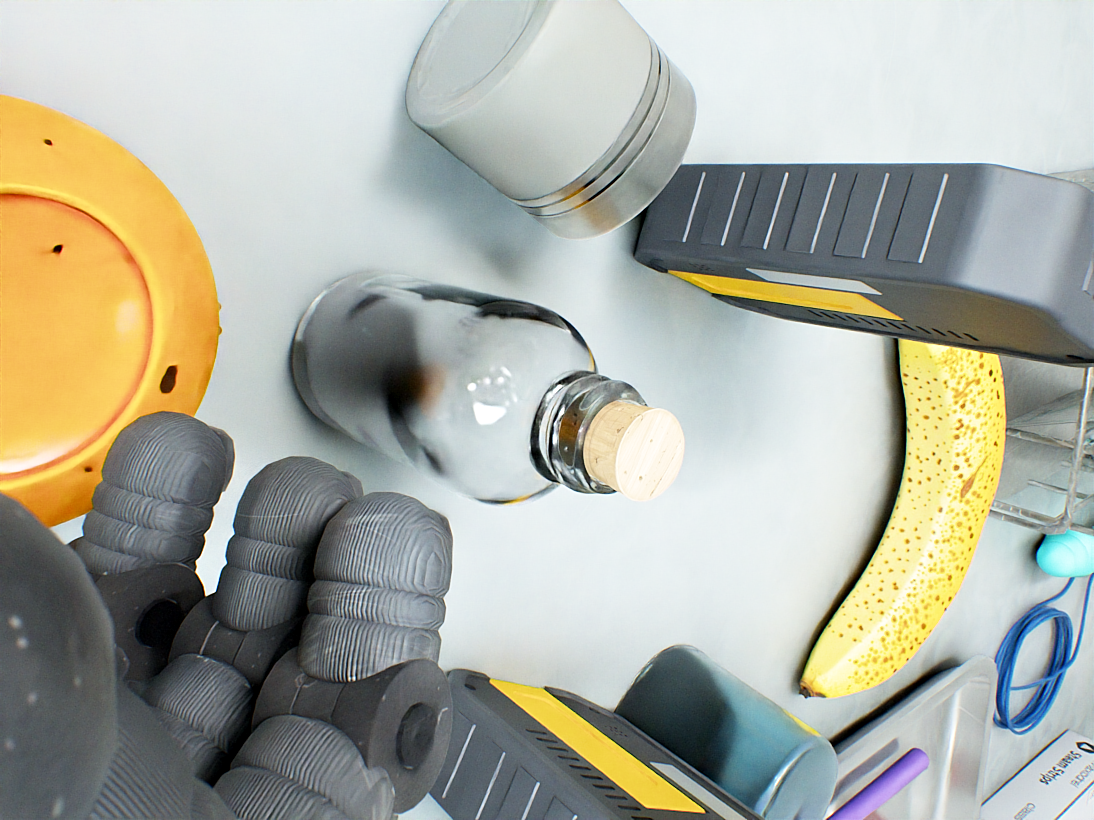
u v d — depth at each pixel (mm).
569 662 283
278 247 196
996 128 385
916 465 369
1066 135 429
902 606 359
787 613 359
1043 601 537
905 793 464
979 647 489
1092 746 595
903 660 363
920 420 363
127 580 98
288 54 189
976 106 371
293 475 100
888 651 358
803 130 303
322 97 196
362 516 87
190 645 97
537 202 202
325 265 204
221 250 189
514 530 257
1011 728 516
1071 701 609
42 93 163
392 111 207
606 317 263
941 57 347
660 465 139
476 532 248
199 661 93
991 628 494
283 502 98
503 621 262
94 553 99
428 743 86
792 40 290
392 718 81
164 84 175
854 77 314
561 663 281
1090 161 452
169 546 101
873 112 326
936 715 469
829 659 358
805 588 363
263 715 84
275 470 100
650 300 273
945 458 359
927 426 362
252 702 92
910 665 439
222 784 76
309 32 191
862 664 356
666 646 313
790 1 285
